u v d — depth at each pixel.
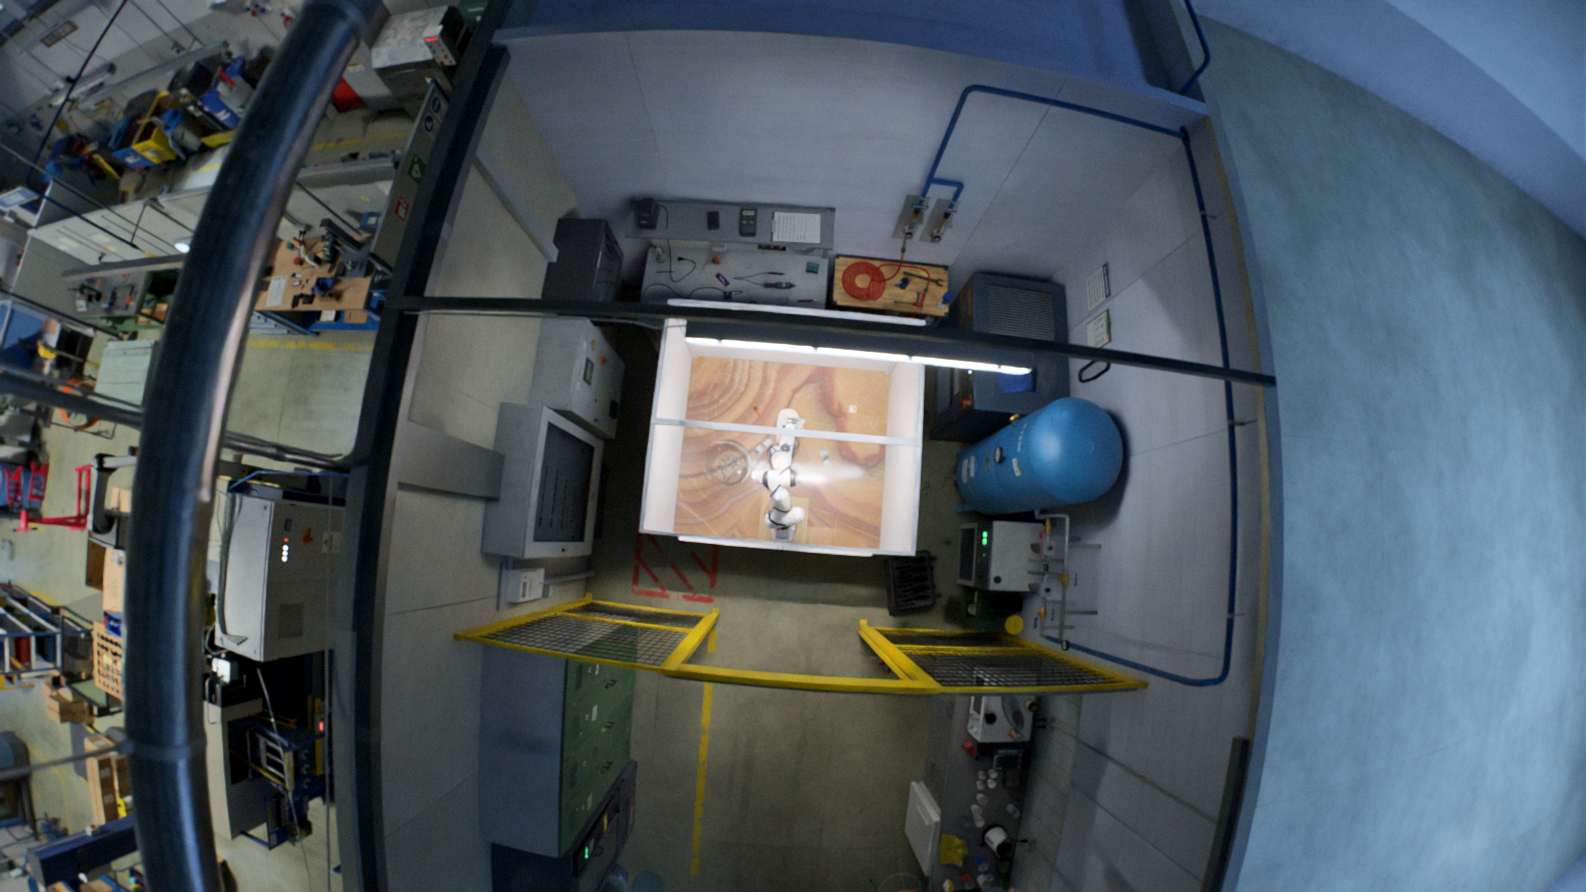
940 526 4.843
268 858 4.142
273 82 0.975
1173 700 2.296
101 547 4.474
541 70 2.497
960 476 4.303
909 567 4.704
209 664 3.563
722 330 2.083
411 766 2.128
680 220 3.644
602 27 2.267
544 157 3.132
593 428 3.932
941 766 3.916
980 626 4.365
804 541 4.097
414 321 2.045
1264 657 1.773
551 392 3.382
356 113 5.702
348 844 1.645
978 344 1.965
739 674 2.597
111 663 3.565
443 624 2.488
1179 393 2.580
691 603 4.734
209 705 3.093
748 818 4.401
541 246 3.217
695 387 4.301
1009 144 2.801
